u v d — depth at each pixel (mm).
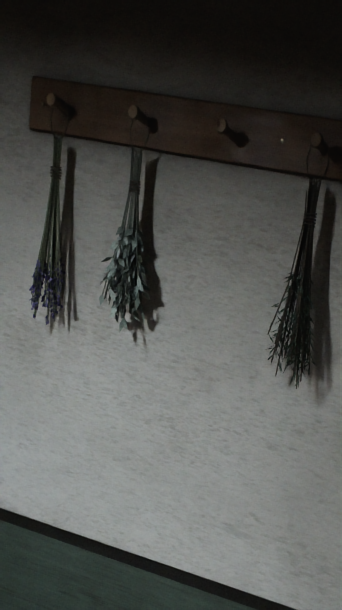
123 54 1518
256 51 1430
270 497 1567
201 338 1561
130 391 1636
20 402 1736
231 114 1447
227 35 1443
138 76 1515
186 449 1614
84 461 1704
